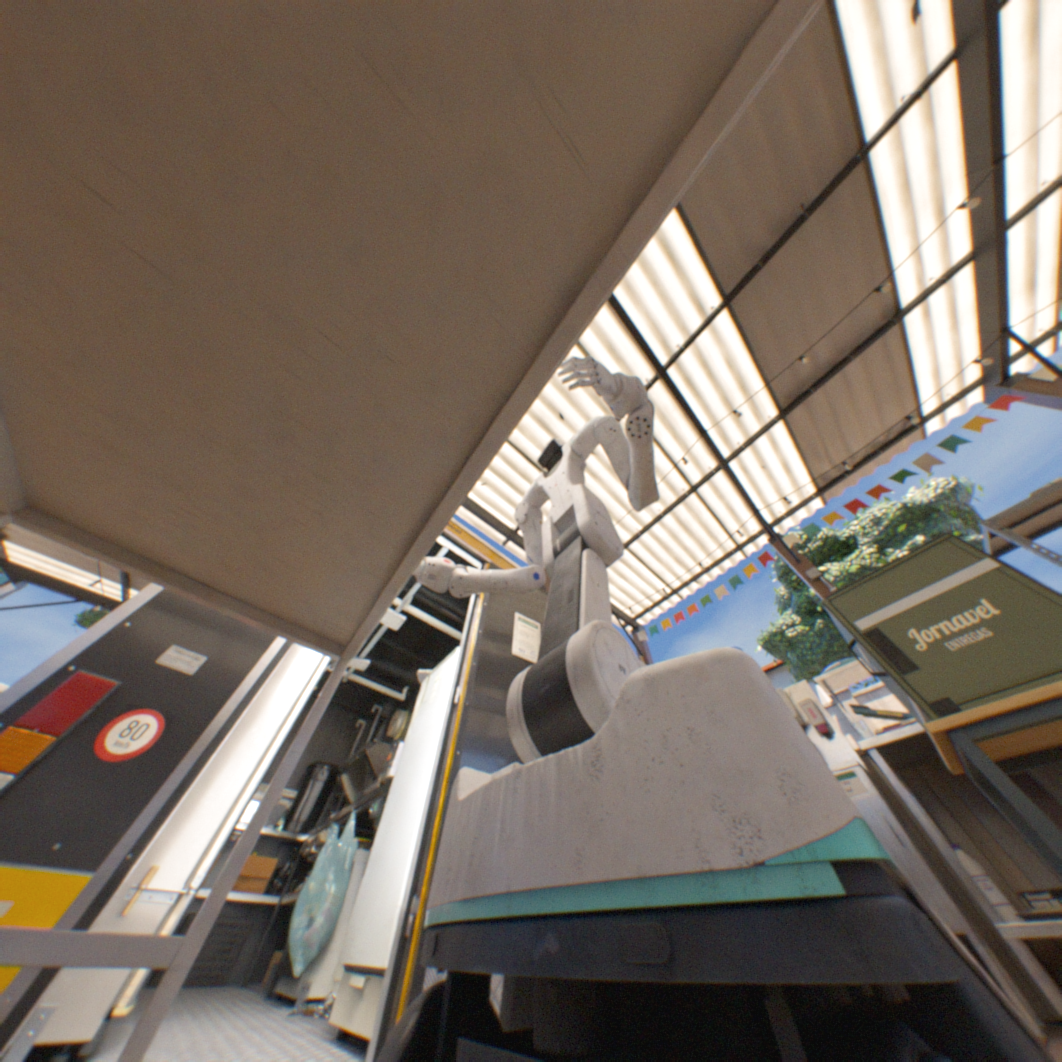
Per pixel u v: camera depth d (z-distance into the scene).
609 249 0.403
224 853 2.950
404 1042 0.286
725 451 2.899
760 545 3.622
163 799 0.825
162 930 0.986
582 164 0.373
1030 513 1.757
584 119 0.352
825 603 1.100
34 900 0.636
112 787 0.780
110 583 3.671
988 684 0.742
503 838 0.269
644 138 0.360
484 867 0.268
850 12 1.486
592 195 0.389
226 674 1.062
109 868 0.715
